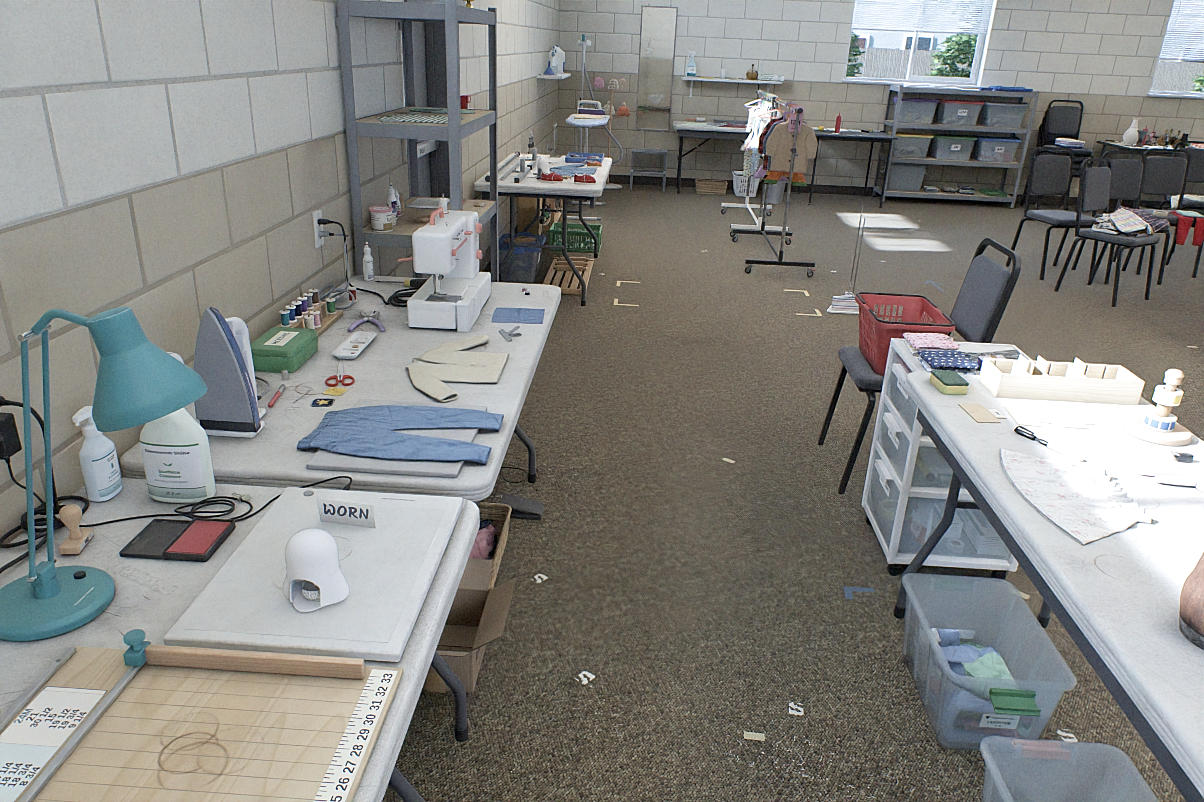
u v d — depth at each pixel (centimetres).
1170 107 952.6
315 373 216.9
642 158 1002.7
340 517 146.6
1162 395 197.8
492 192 377.8
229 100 213.3
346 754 102.1
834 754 204.6
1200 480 176.5
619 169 1008.9
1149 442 198.4
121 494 157.7
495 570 258.0
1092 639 134.6
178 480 153.2
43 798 94.6
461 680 216.6
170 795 95.7
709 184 985.3
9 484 145.1
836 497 322.5
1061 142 923.4
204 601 126.3
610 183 1002.1
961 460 191.8
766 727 211.8
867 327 322.8
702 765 199.8
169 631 119.8
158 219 185.0
